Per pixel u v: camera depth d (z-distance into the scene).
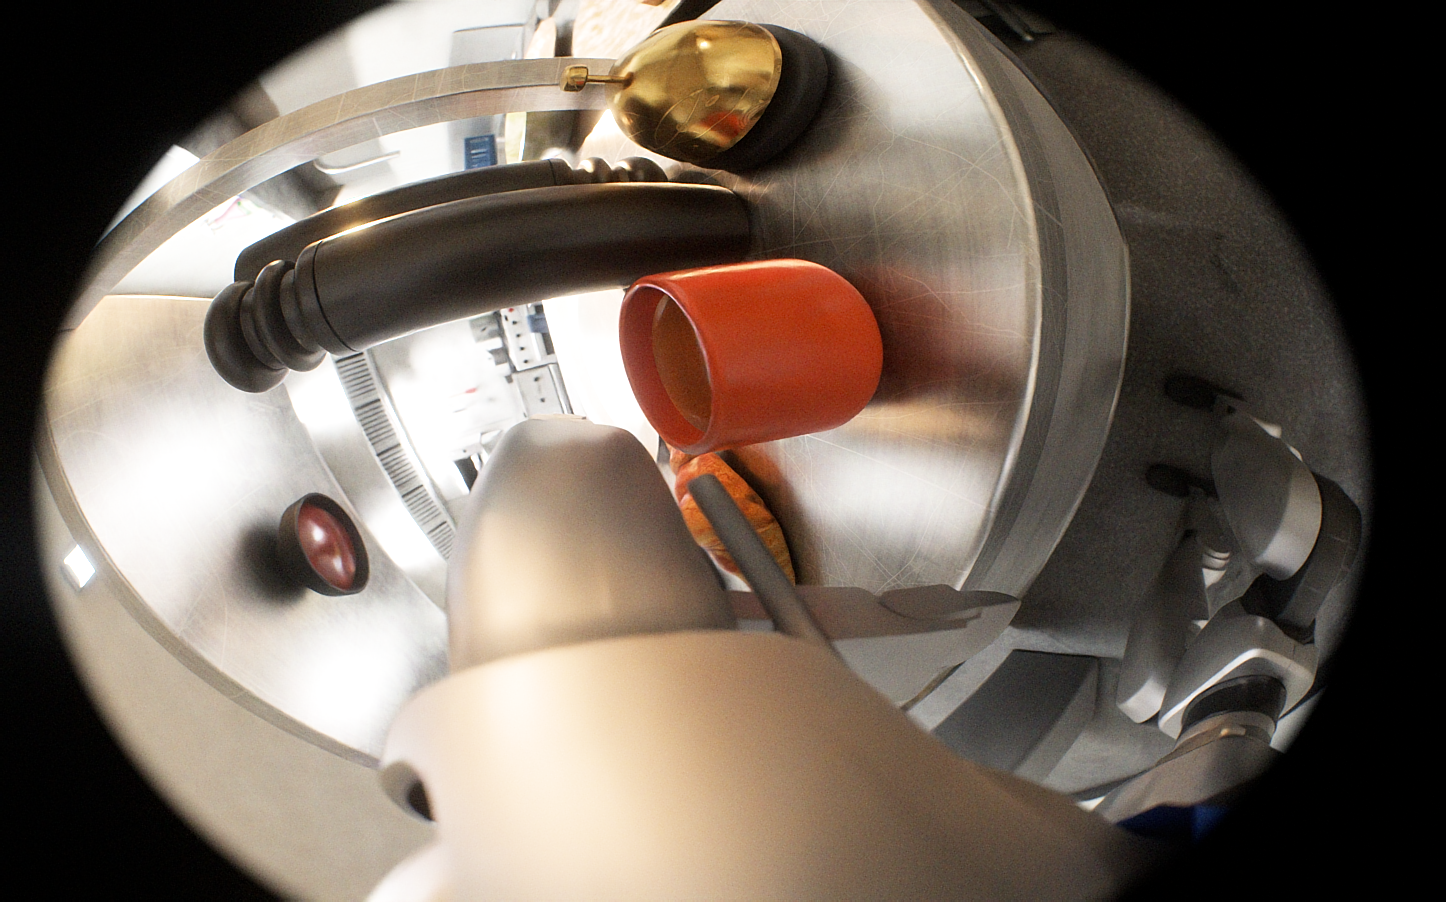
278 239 0.055
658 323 0.106
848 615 0.064
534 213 0.081
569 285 0.110
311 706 0.137
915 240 0.070
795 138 0.069
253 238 0.442
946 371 0.086
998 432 0.080
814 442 0.148
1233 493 0.098
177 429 0.094
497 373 2.878
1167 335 0.314
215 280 0.477
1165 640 0.147
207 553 0.110
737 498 0.193
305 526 0.212
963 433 0.090
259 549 0.176
